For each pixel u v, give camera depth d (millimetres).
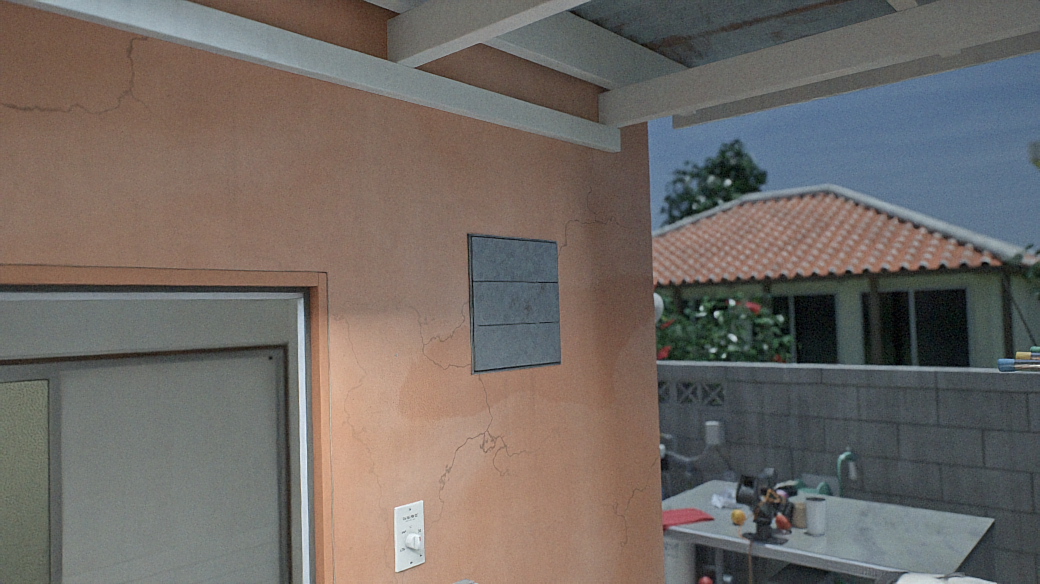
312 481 1282
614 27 1867
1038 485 3609
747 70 1654
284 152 1237
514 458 1628
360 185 1350
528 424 1668
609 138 1911
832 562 2929
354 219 1337
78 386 2623
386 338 1379
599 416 1873
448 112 1525
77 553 2597
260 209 1199
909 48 1432
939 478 3897
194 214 1118
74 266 994
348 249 1324
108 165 1030
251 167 1191
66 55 996
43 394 2506
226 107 1164
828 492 4171
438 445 1463
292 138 1249
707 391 4897
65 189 988
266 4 1224
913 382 3968
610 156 1964
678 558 4578
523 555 1635
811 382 4332
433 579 1438
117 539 2696
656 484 2061
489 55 1627
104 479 2673
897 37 1447
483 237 1600
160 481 2819
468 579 1507
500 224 1628
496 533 1575
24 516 2449
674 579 4586
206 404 2965
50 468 2495
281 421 3144
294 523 3137
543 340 1711
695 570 4630
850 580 4195
